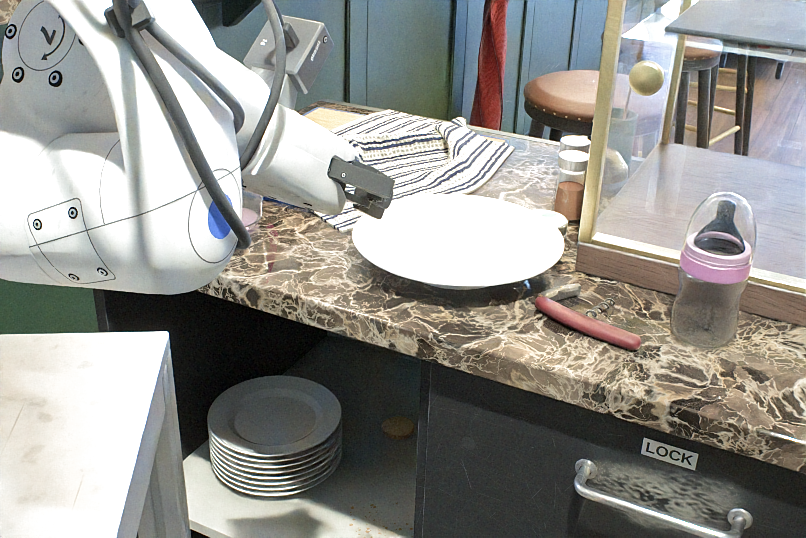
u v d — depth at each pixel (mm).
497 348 823
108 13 354
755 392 772
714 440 748
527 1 3060
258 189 588
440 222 1022
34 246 411
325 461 1263
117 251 392
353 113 1398
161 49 372
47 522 563
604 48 850
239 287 927
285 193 572
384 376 1540
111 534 556
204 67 383
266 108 510
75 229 397
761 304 881
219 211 408
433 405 899
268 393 1351
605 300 891
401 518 1238
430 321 861
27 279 438
